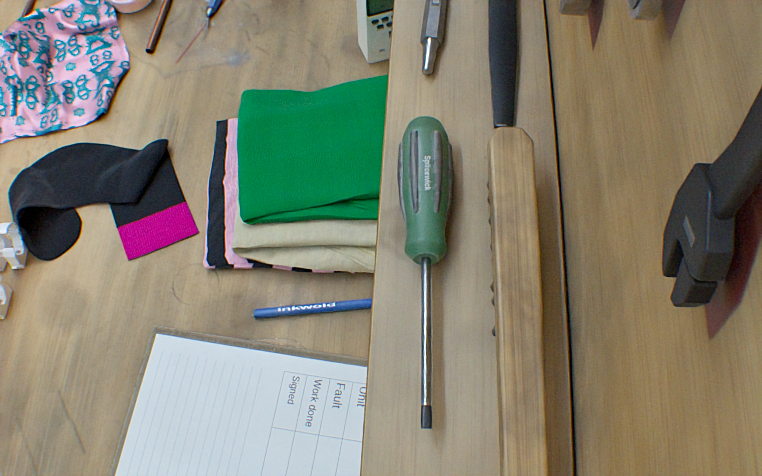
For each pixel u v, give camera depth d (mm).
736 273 231
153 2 1037
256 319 803
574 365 466
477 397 460
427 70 573
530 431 412
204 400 754
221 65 976
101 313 805
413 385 463
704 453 247
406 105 569
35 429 741
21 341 788
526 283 456
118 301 812
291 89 955
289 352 781
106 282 824
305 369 771
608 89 408
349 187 842
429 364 452
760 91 188
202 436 736
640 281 337
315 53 985
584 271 453
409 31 606
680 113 290
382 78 926
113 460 725
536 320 445
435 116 563
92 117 932
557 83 566
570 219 502
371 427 451
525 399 421
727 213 215
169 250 843
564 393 460
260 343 786
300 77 965
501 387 426
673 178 297
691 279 233
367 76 965
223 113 937
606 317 395
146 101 948
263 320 802
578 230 475
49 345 786
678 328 283
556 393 460
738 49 233
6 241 831
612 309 383
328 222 828
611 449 367
